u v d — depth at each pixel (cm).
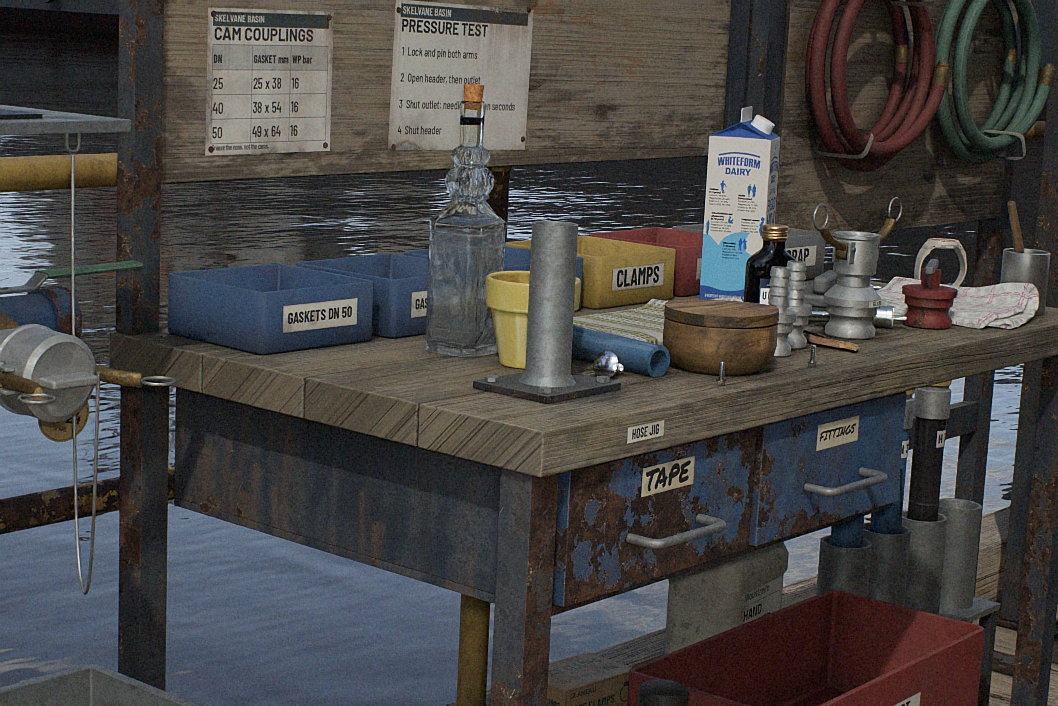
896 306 264.4
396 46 250.2
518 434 185.8
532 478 186.7
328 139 243.6
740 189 257.2
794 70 321.7
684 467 204.8
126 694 204.7
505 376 205.5
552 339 200.8
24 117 187.0
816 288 262.0
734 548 214.6
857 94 337.7
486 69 263.8
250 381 209.8
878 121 341.5
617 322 232.0
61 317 204.4
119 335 223.8
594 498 193.8
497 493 195.1
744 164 256.6
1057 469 277.1
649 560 202.6
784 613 289.9
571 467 187.9
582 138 281.7
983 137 358.6
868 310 243.8
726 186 257.7
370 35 246.5
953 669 278.9
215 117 229.3
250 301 214.9
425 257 250.2
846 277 244.1
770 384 212.7
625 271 261.0
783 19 318.3
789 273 228.4
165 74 222.8
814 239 295.3
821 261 297.6
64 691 205.9
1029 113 369.7
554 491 189.6
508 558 189.7
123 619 230.4
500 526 189.9
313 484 212.5
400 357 217.9
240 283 232.5
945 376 242.8
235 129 231.9
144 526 226.8
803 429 221.8
